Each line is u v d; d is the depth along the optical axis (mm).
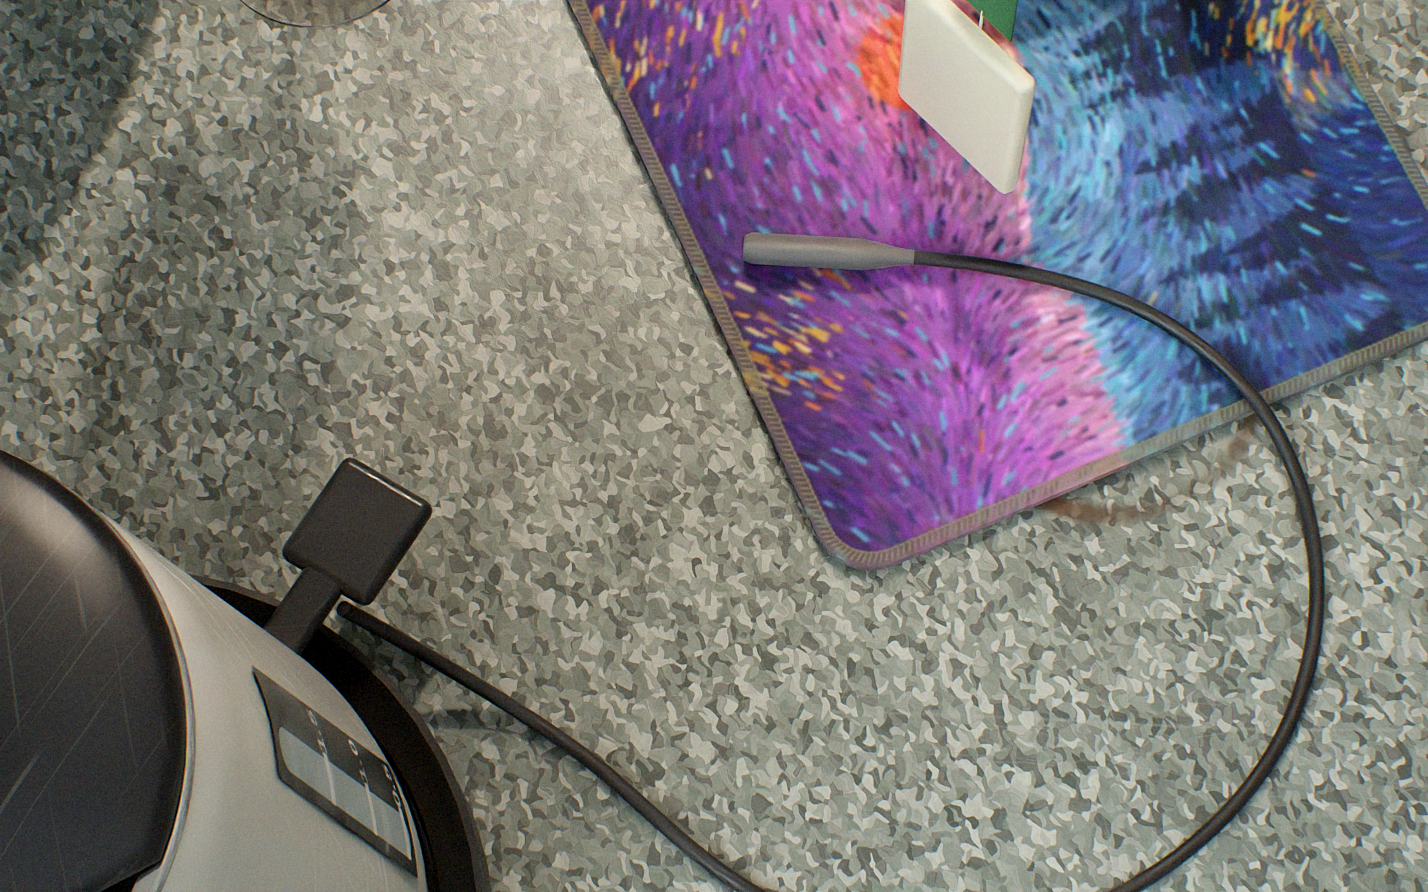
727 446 717
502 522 712
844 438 713
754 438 718
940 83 712
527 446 719
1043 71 746
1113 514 709
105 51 759
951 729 692
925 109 733
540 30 758
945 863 681
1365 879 677
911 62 718
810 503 708
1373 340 719
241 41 759
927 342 721
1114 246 729
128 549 489
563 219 739
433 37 758
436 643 702
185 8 762
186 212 742
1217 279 725
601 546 709
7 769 465
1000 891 678
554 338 728
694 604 704
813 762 690
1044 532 708
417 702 697
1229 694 693
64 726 469
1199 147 738
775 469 715
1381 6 755
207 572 709
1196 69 745
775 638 700
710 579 706
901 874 680
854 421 715
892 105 744
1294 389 715
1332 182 734
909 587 704
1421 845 680
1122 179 735
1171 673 695
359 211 741
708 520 711
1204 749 689
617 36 752
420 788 672
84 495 717
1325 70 745
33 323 733
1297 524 707
